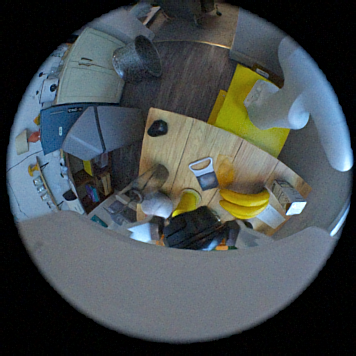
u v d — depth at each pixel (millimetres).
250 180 302
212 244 57
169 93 891
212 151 306
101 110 560
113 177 1645
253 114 291
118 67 487
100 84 619
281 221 314
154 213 334
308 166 270
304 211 228
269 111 190
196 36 487
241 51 387
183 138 316
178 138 320
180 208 302
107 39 258
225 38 418
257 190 307
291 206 159
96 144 551
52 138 400
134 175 1454
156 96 935
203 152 316
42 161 453
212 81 733
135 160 1340
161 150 353
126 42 451
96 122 533
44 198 505
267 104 188
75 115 552
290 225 284
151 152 367
